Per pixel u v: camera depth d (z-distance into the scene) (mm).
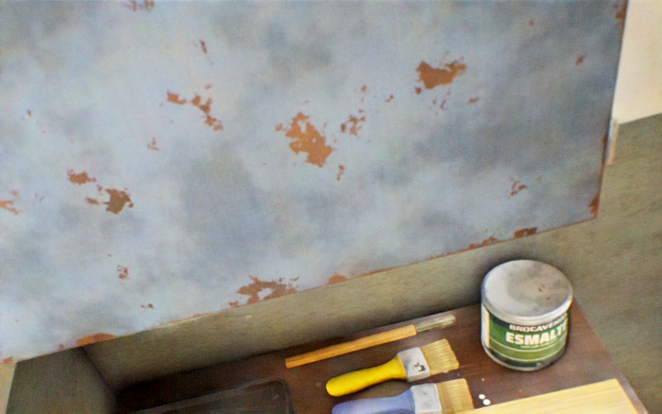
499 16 521
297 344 1195
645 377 1355
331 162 603
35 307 700
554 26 530
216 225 643
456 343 1099
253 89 547
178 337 1157
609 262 1113
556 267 1111
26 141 564
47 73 524
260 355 1193
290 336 1179
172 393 1185
